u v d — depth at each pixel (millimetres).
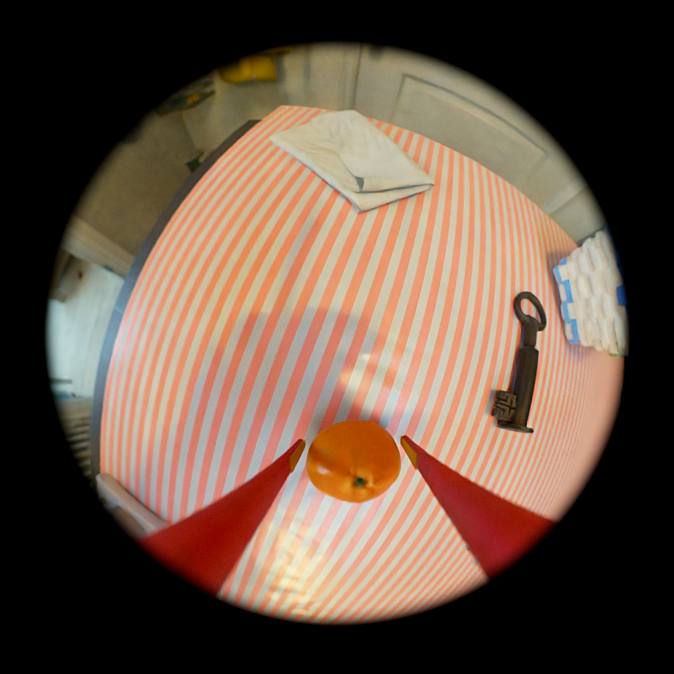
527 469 150
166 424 140
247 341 157
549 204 529
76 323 889
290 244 170
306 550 129
